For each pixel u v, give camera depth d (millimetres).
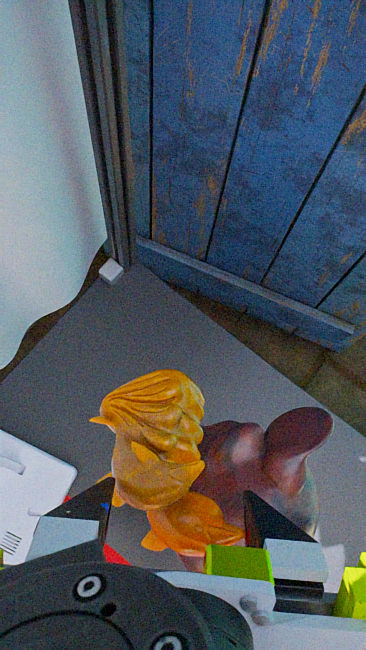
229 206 914
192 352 559
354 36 535
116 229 486
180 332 564
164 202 992
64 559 115
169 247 1160
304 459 317
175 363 554
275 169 774
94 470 518
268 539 217
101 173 409
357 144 667
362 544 516
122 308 567
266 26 566
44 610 99
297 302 1141
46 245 435
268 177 798
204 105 713
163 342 559
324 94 616
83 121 396
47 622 96
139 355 554
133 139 849
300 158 731
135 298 571
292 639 188
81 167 435
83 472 516
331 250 912
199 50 632
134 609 95
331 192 772
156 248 1153
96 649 89
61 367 544
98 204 513
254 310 1292
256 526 242
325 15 527
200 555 260
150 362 552
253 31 578
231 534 254
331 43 553
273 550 212
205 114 728
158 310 569
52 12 296
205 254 1124
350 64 566
